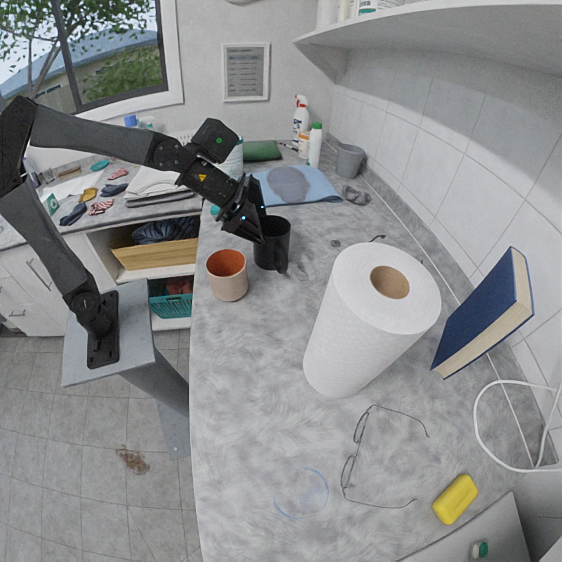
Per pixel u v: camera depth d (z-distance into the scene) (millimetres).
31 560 372
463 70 325
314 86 983
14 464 681
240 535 224
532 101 210
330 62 810
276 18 685
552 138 201
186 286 1322
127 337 430
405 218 693
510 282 248
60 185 906
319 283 529
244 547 212
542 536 153
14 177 166
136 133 259
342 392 339
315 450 313
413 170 622
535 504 200
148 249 900
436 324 466
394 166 711
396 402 361
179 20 619
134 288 511
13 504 530
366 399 366
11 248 627
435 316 204
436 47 334
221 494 263
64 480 733
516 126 263
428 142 528
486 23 129
